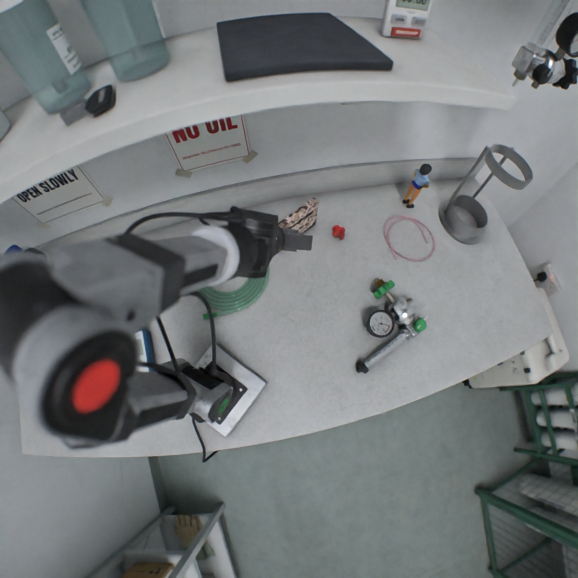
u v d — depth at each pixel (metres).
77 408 0.084
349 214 0.630
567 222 0.804
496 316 0.524
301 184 0.608
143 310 0.139
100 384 0.095
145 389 0.198
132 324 0.133
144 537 0.726
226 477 1.122
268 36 0.201
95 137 0.166
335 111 0.445
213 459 1.157
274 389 0.484
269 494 1.088
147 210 0.554
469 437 1.146
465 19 0.266
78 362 0.080
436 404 1.233
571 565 0.626
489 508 0.966
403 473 1.104
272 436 0.450
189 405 0.274
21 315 0.077
